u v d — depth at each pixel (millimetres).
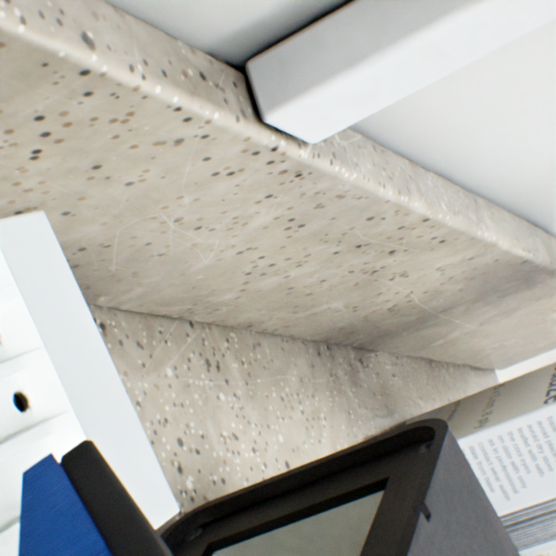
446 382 574
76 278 315
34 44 201
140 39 231
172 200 284
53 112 225
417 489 265
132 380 345
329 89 256
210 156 266
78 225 281
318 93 257
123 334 351
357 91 261
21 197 257
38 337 175
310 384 445
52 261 185
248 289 370
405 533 249
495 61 313
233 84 261
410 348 524
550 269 463
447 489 272
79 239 290
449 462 279
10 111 220
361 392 482
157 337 366
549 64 325
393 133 339
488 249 408
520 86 334
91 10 218
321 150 292
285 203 308
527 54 314
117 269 318
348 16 254
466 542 269
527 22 254
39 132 231
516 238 425
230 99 257
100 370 185
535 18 253
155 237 304
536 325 559
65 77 214
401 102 320
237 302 379
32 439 165
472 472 290
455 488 276
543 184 425
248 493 322
